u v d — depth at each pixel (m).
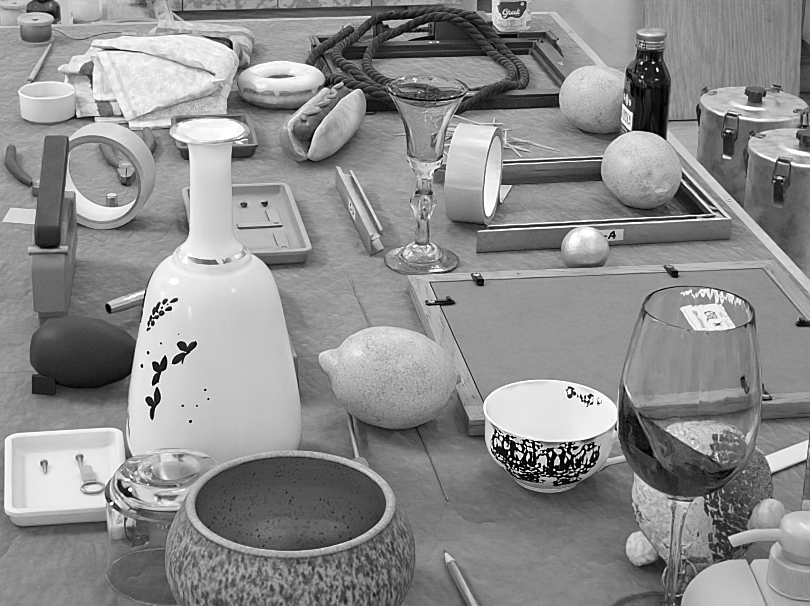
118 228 1.784
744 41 4.955
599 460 1.331
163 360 1.283
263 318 1.287
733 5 4.929
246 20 2.445
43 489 1.328
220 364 1.276
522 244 1.757
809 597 1.010
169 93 2.050
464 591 1.219
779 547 1.025
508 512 1.324
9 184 1.882
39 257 1.549
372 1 3.044
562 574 1.252
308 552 1.035
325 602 1.036
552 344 1.544
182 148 1.948
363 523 1.152
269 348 1.294
